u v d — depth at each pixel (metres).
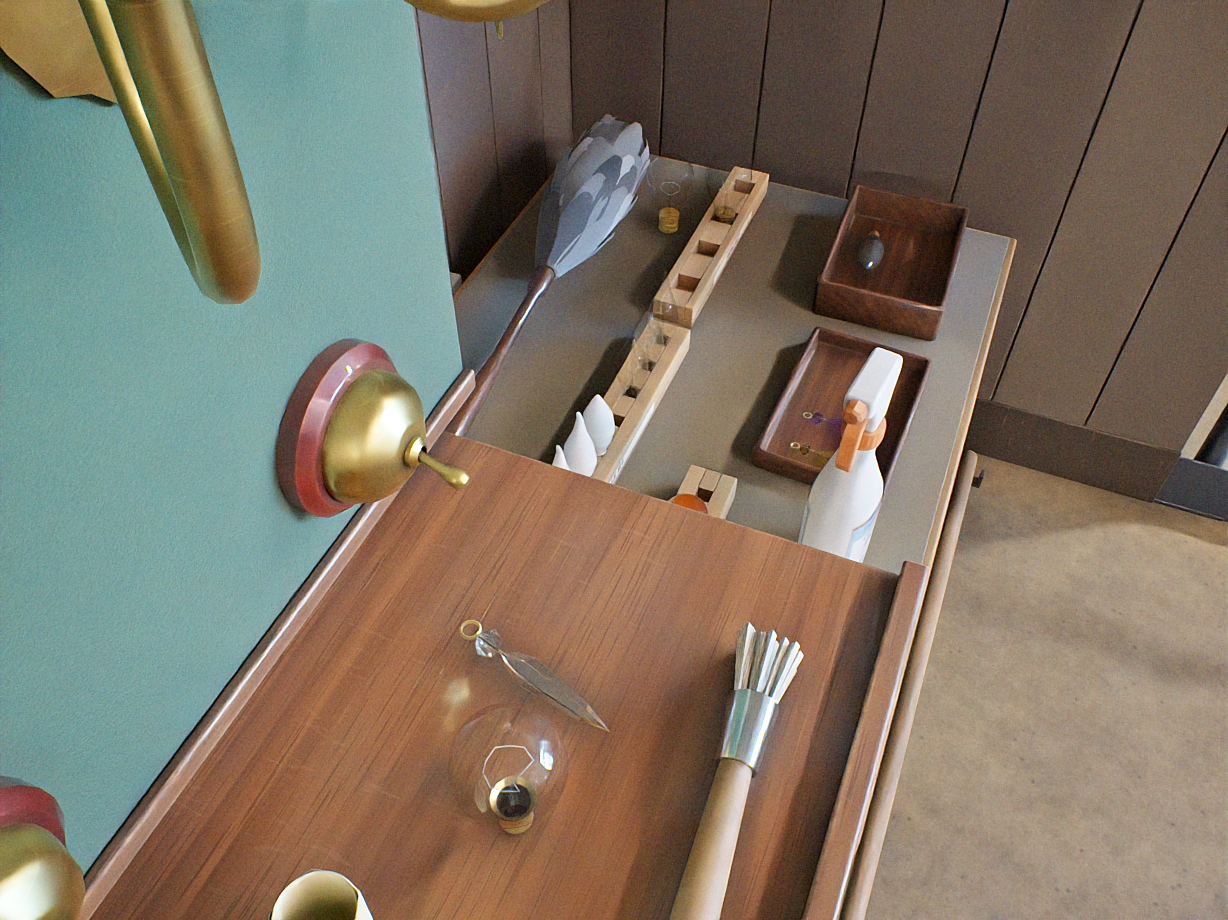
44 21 0.235
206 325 0.331
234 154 0.157
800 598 0.495
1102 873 1.352
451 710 0.453
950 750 1.464
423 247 0.448
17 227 0.255
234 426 0.360
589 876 0.407
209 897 0.400
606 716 0.452
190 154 0.150
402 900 0.400
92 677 0.329
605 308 1.284
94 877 0.353
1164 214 1.424
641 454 1.124
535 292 1.246
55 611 0.305
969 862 1.359
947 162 1.491
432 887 0.403
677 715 0.453
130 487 0.320
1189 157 1.360
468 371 0.520
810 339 1.213
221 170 0.155
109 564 0.321
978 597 1.636
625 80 1.595
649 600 0.493
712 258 1.306
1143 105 1.338
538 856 0.412
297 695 0.457
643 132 1.647
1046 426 1.738
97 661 0.329
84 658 0.323
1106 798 1.420
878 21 1.392
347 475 0.396
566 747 0.443
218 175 0.155
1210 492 1.713
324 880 0.321
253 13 0.310
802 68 1.476
